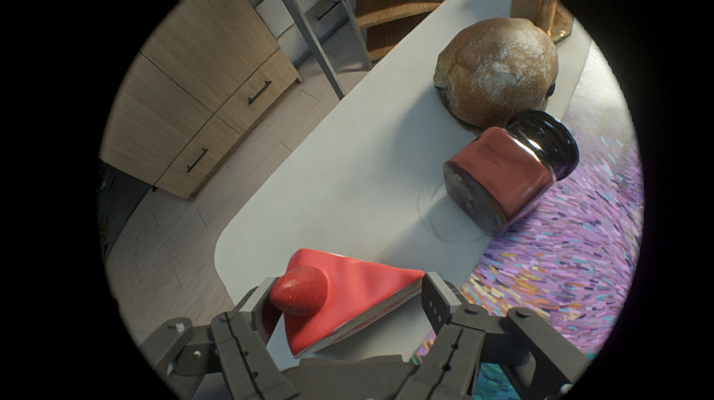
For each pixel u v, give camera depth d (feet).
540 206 0.538
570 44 0.664
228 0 2.929
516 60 0.486
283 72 4.250
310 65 4.873
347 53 4.652
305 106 4.435
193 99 3.430
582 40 0.656
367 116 0.795
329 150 0.792
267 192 0.809
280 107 4.657
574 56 0.646
